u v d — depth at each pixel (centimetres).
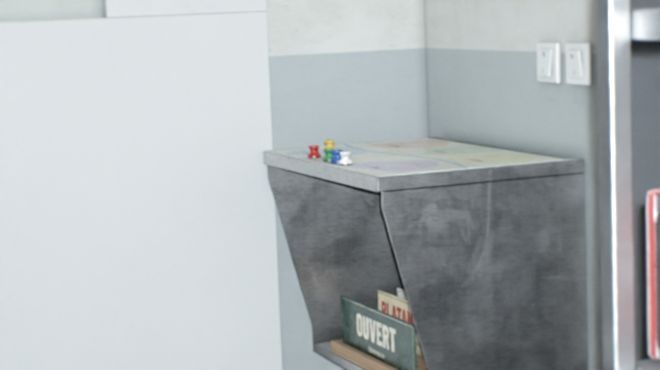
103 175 318.1
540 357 291.0
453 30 336.2
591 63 285.5
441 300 281.3
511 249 286.0
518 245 286.5
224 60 325.9
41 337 316.4
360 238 339.3
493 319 286.0
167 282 326.0
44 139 312.4
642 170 281.6
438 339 281.9
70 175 315.3
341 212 336.8
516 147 314.6
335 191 335.7
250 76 328.6
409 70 349.1
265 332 336.1
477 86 328.0
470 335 284.4
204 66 324.3
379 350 308.9
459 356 284.0
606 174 150.8
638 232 282.6
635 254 282.9
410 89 349.7
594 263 290.5
